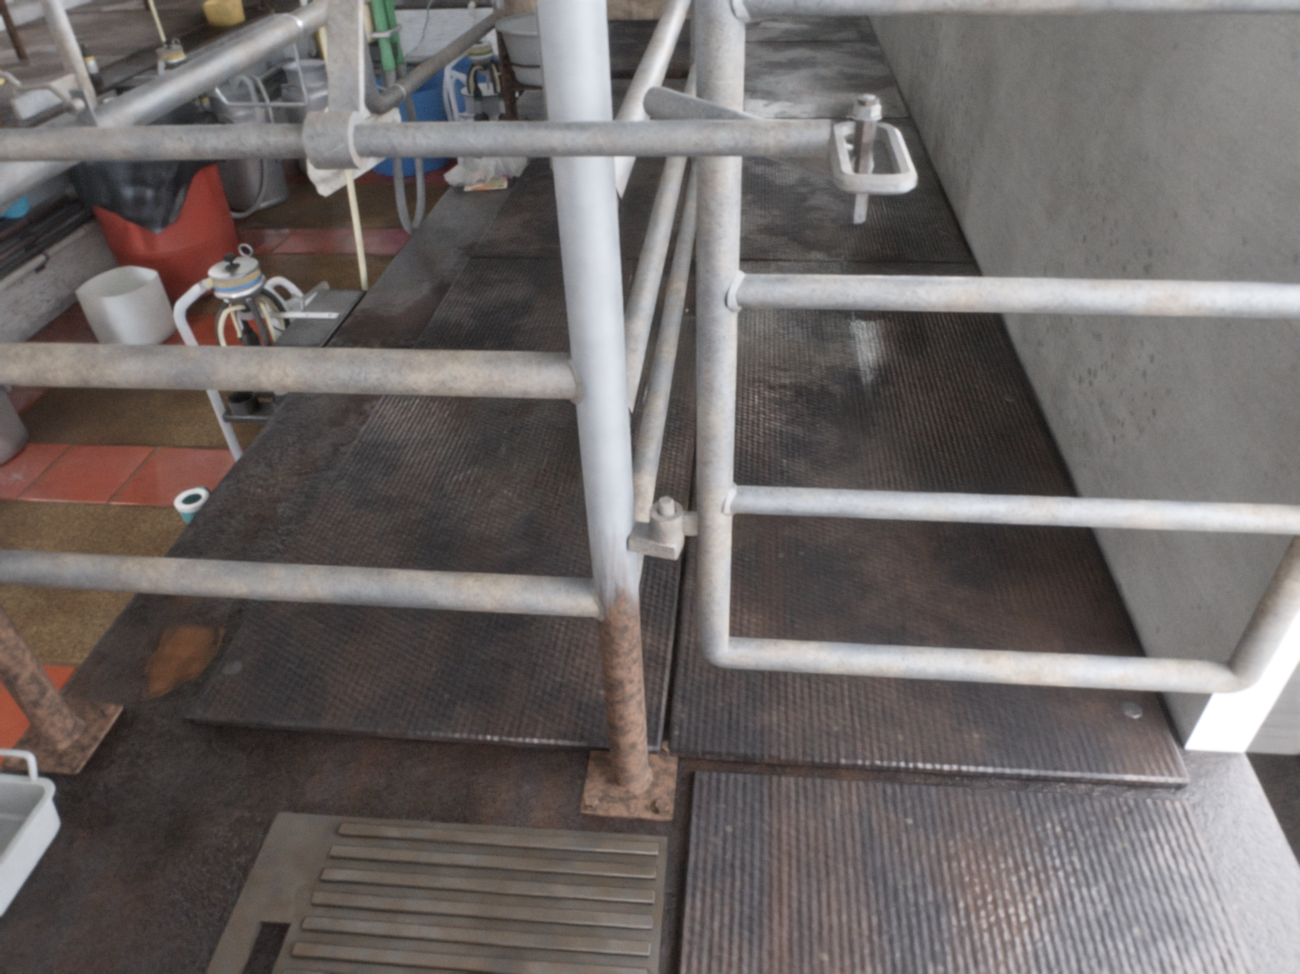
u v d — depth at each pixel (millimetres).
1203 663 949
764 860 1075
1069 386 1681
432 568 1501
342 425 1885
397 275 2466
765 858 1077
